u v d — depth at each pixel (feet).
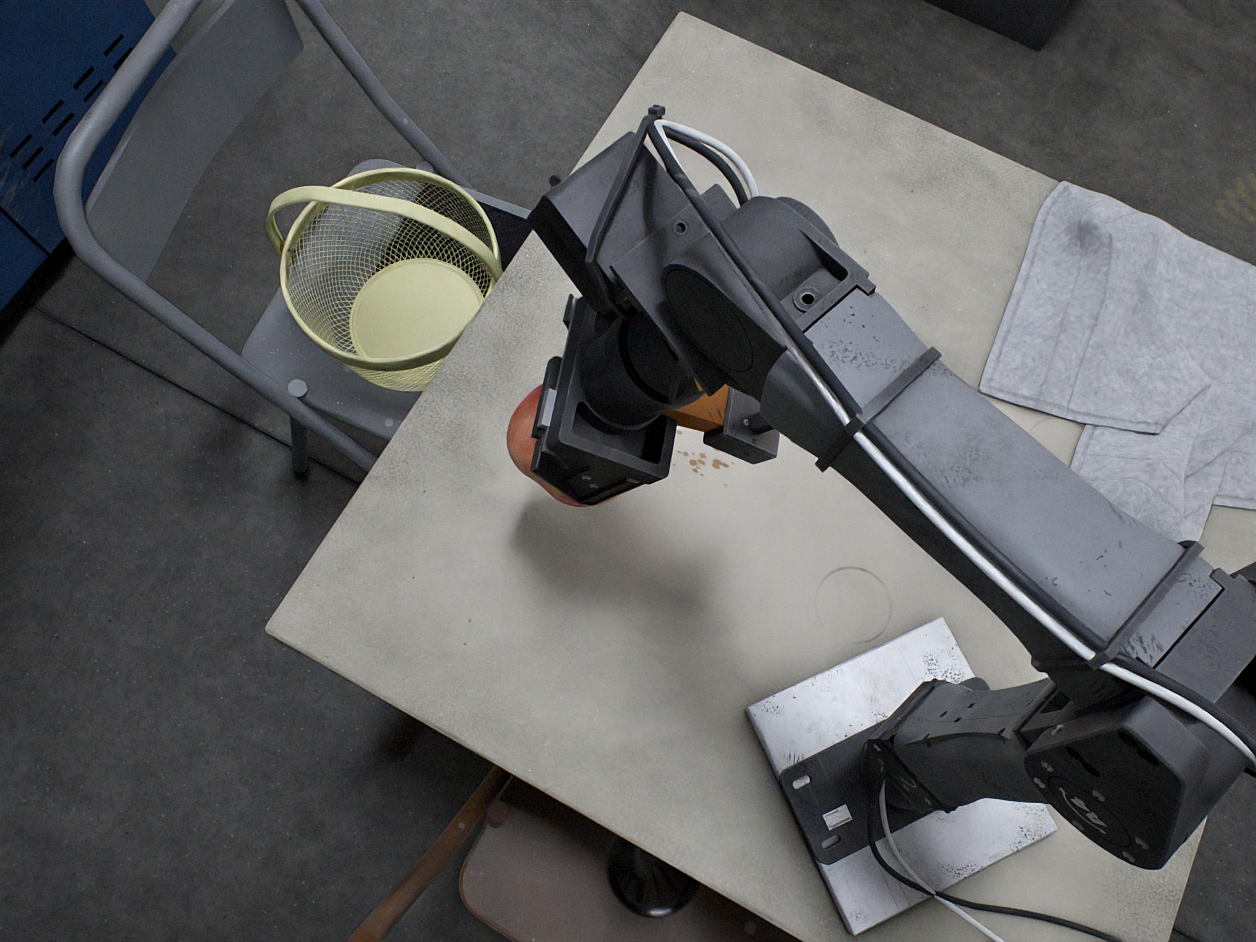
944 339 2.898
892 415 1.168
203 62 3.214
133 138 3.034
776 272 1.243
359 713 4.815
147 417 5.278
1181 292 2.969
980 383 2.845
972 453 1.146
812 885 2.391
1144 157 6.091
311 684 4.852
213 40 3.207
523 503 2.682
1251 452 2.805
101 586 4.971
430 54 6.139
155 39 2.955
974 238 3.017
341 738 4.773
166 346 5.418
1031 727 1.348
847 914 2.329
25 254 5.124
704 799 2.447
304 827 4.635
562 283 2.910
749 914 3.220
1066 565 1.089
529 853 3.255
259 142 5.878
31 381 5.320
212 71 3.271
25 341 5.395
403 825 4.654
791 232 1.256
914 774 2.007
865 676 2.516
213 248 5.630
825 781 2.396
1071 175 6.026
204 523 5.098
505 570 2.619
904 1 6.427
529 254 2.938
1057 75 6.275
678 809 2.437
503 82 6.091
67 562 5.004
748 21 6.323
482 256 3.191
